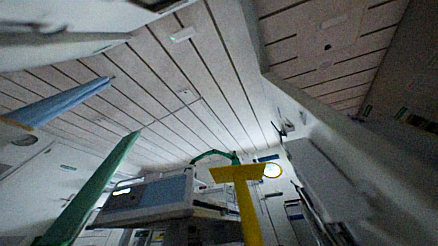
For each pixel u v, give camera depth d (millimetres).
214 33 1401
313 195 903
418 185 450
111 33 1060
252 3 1167
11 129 713
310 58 1695
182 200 1018
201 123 2448
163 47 1471
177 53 1515
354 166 726
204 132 2658
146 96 1909
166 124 2386
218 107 2189
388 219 667
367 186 666
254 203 2523
